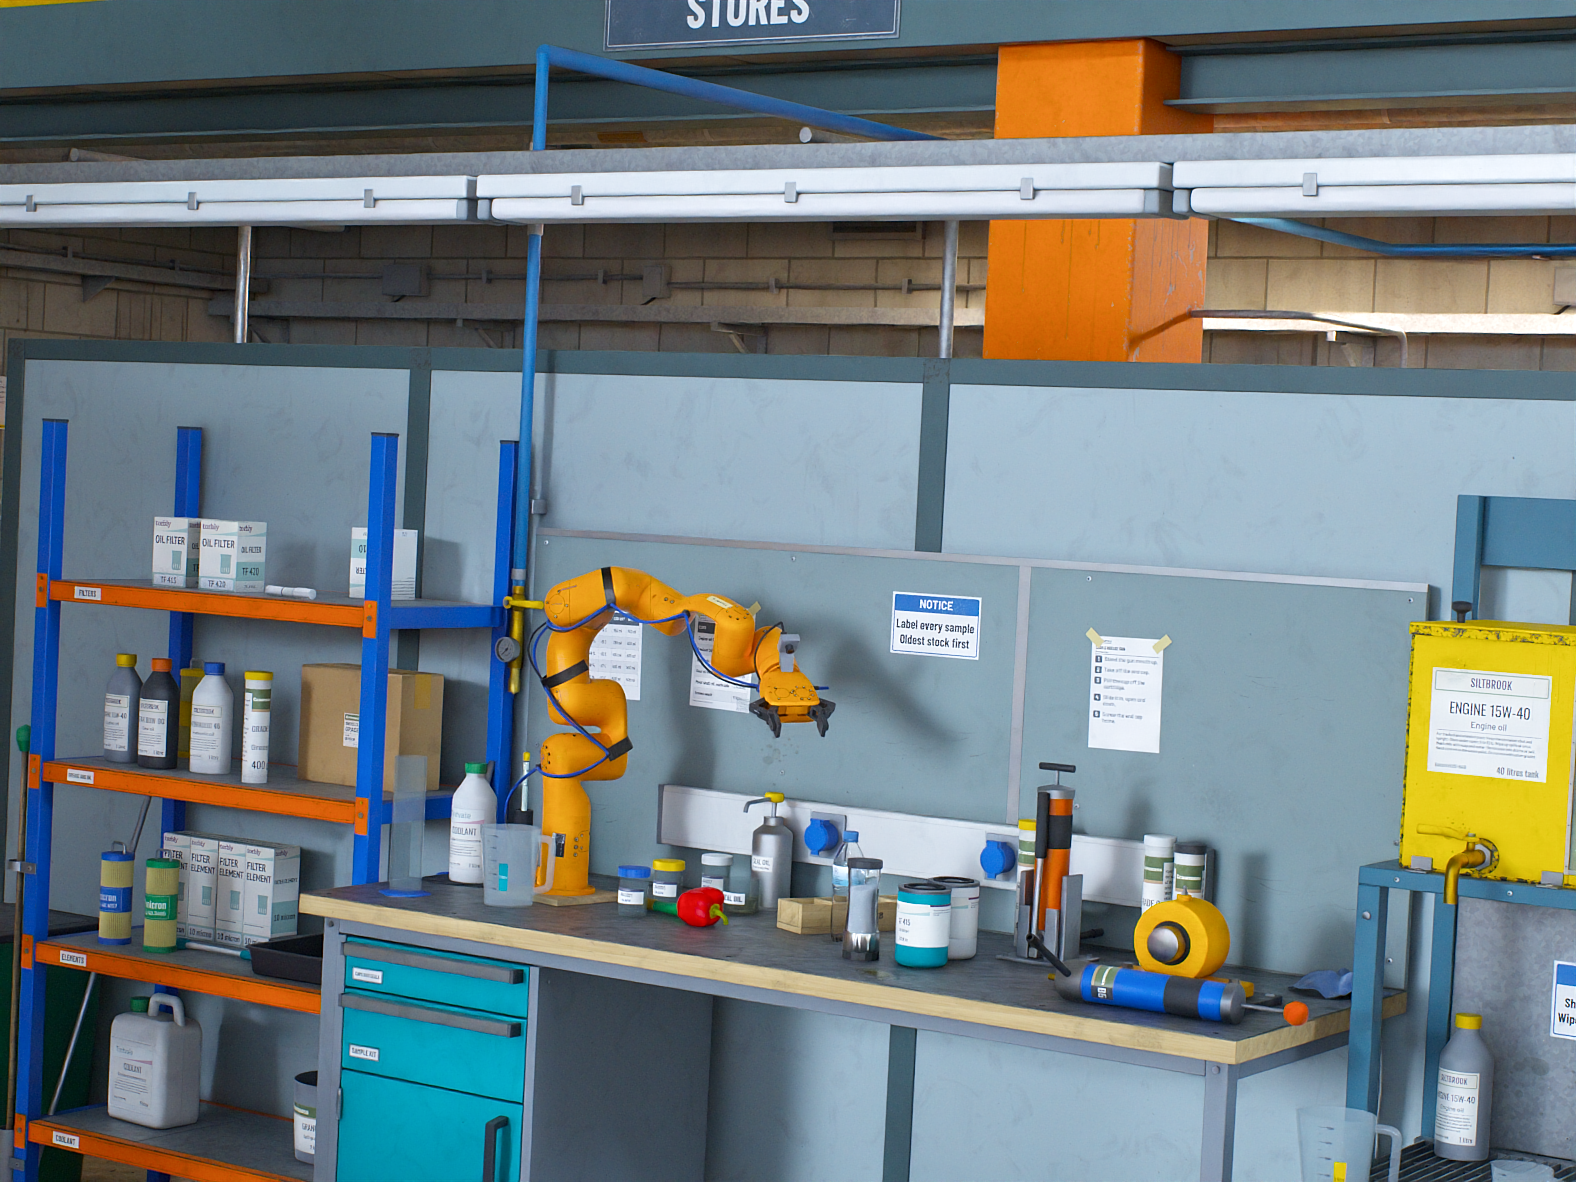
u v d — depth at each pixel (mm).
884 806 5946
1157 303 7222
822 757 6026
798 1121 6111
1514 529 5209
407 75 8425
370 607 6115
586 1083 5748
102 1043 7229
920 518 5938
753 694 6119
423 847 6663
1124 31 7057
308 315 12578
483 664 6565
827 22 7513
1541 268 9948
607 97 8208
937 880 5450
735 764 6145
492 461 6548
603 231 12111
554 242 12251
